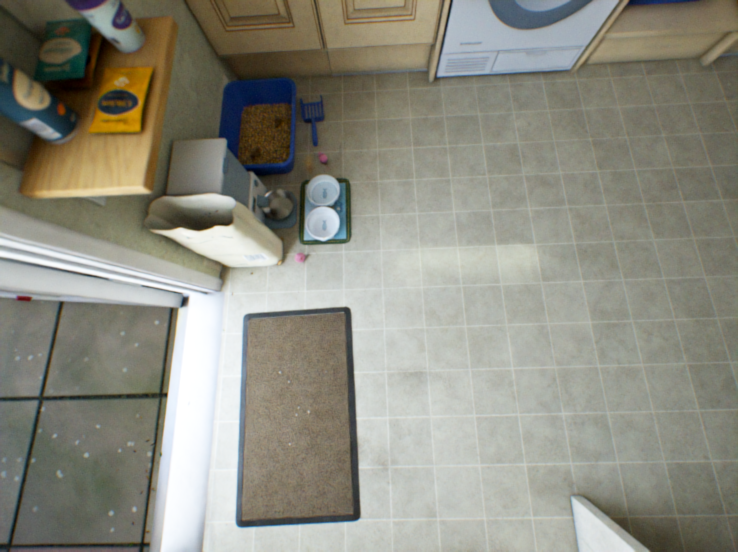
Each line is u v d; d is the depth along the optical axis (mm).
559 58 1109
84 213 566
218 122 1064
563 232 1026
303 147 1142
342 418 909
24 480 912
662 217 1026
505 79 1180
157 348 986
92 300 891
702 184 1048
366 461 885
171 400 939
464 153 1111
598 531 732
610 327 948
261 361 957
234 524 860
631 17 1043
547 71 1182
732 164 1062
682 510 828
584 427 885
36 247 485
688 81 1148
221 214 811
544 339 947
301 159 1130
